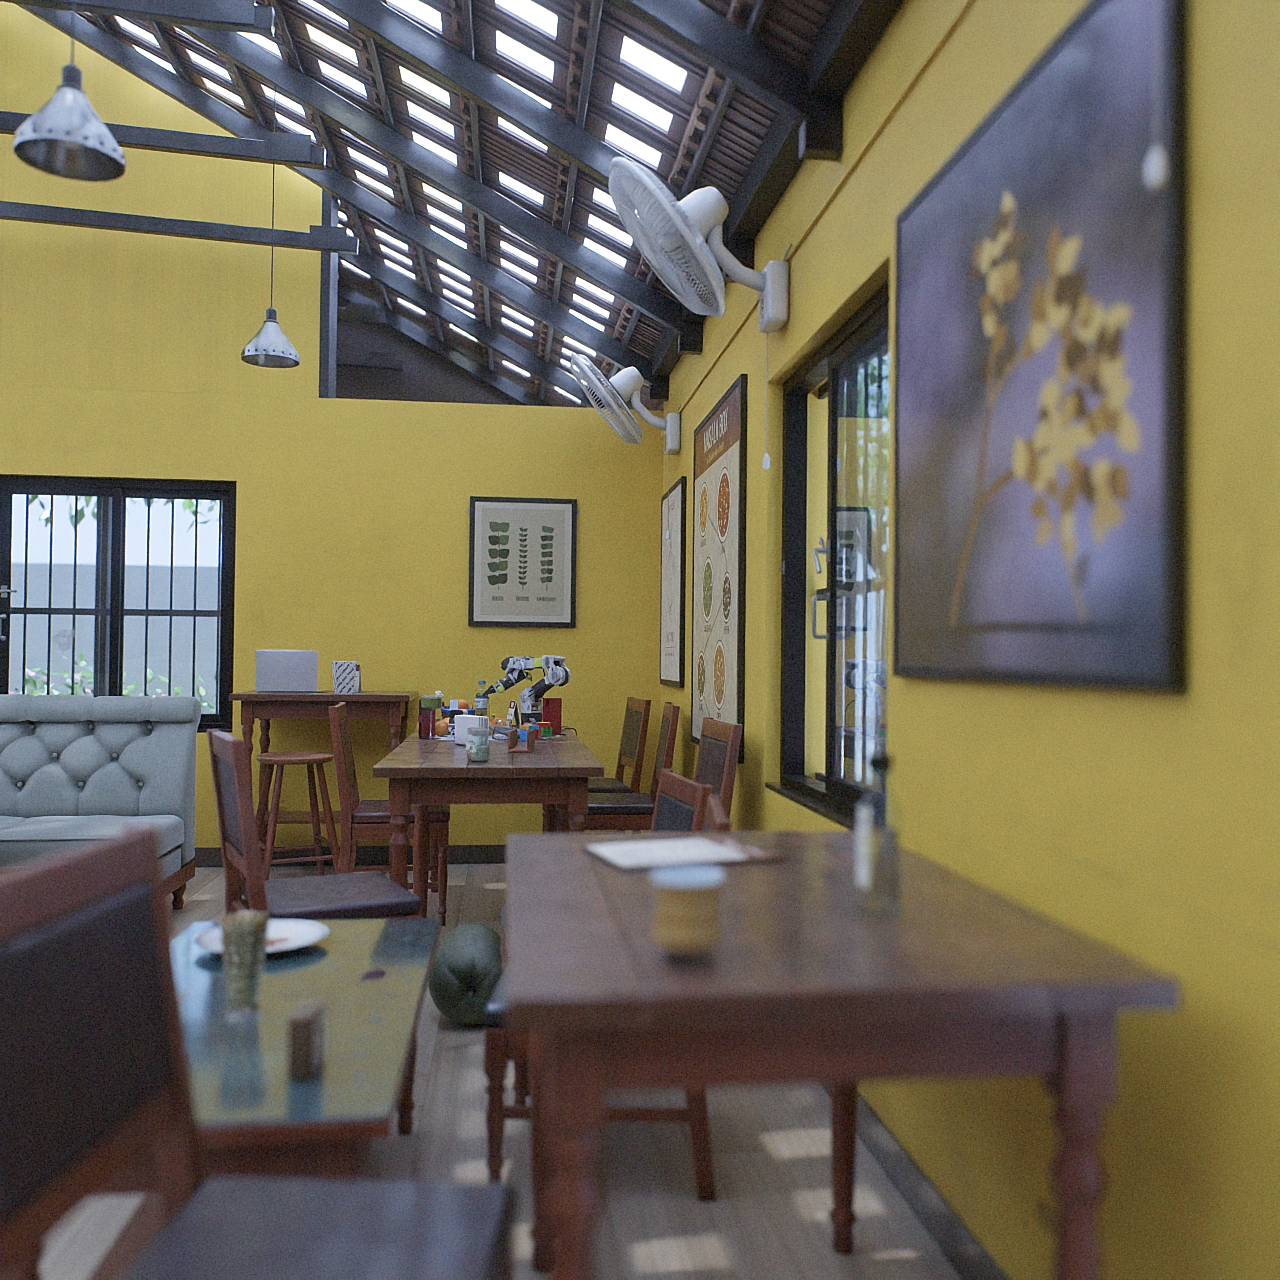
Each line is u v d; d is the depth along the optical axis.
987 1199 1.873
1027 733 1.750
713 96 3.152
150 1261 1.153
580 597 5.906
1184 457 1.339
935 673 2.067
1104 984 1.151
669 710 4.899
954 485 1.997
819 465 3.575
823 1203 2.231
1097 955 1.255
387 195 5.670
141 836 1.316
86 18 5.508
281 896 2.887
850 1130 2.038
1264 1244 1.192
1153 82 1.390
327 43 4.287
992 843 1.871
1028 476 1.712
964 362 1.960
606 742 5.910
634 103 3.491
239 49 4.486
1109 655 1.475
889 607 2.392
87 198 5.635
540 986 1.115
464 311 7.133
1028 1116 1.731
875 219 2.517
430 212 5.568
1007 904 1.512
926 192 2.143
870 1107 2.463
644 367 5.760
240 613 5.692
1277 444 1.188
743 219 3.586
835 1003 1.115
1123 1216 1.463
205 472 5.683
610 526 5.932
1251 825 1.222
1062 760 1.639
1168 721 1.377
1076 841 1.596
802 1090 2.813
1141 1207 1.422
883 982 1.141
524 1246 2.057
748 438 3.833
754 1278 1.960
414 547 5.805
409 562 5.800
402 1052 1.738
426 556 5.811
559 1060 1.126
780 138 3.046
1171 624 1.334
